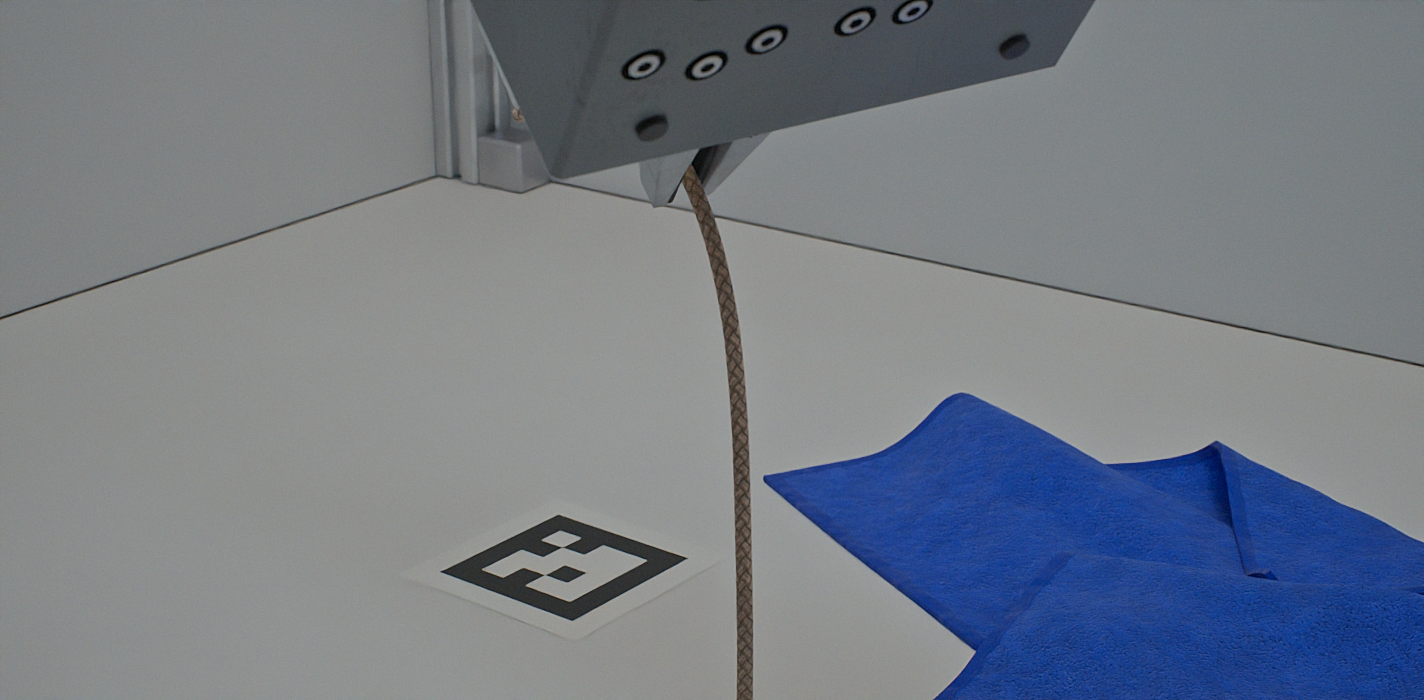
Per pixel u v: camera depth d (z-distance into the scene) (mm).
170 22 1085
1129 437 907
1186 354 994
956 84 452
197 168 1117
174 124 1099
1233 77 994
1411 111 951
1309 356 991
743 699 524
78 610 768
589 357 992
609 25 381
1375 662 706
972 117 1078
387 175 1225
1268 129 991
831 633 751
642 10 381
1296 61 975
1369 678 702
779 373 974
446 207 1202
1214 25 992
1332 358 989
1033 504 818
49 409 937
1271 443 901
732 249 1134
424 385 961
